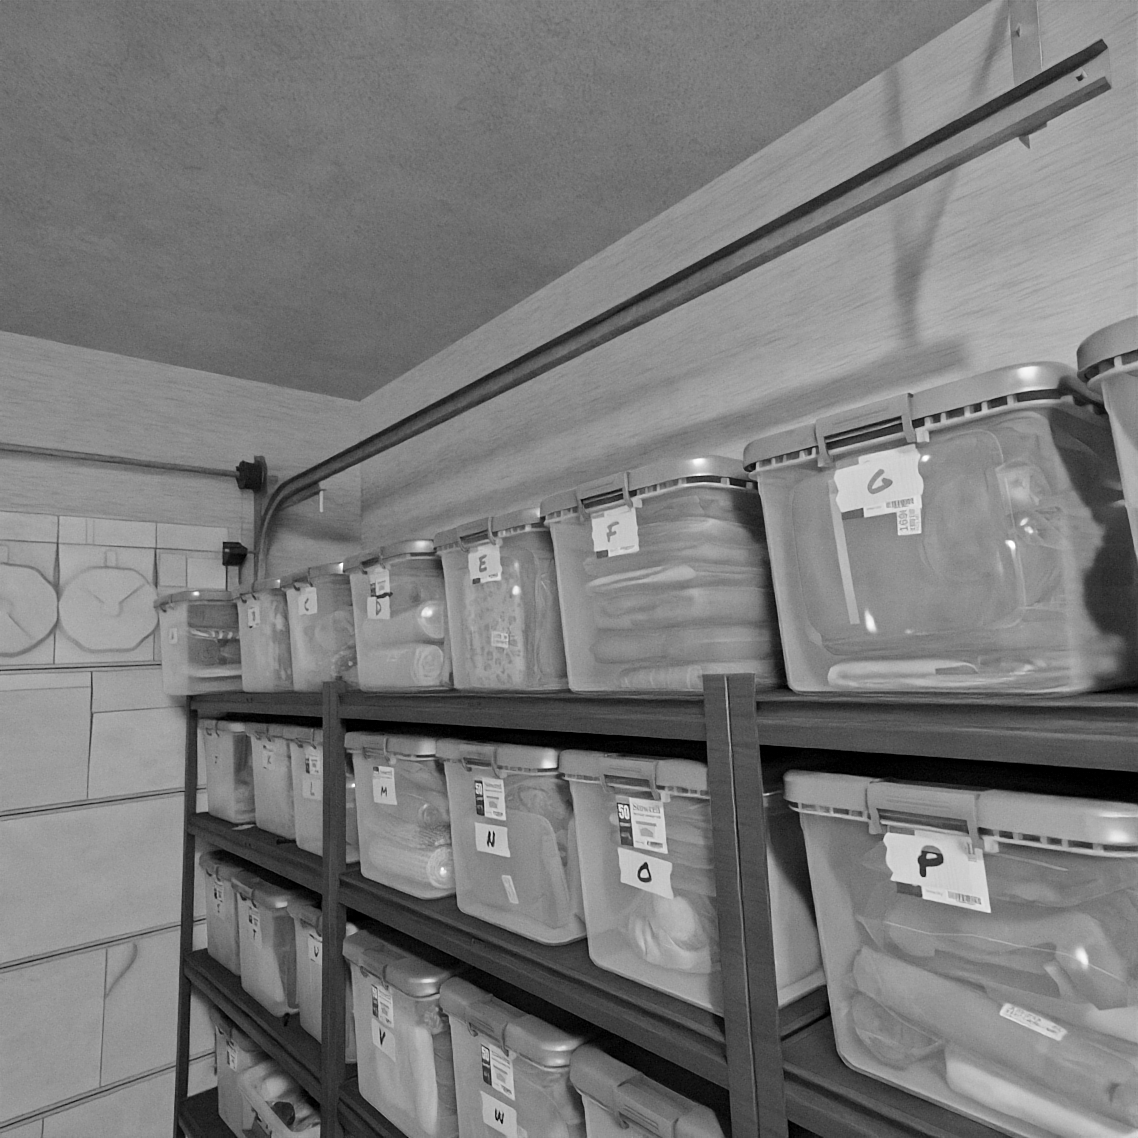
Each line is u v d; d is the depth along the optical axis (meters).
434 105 1.731
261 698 2.339
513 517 1.429
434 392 3.077
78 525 2.793
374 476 3.443
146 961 2.786
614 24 1.537
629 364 2.246
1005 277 1.489
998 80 1.519
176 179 1.959
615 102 1.744
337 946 1.848
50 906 2.633
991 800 0.782
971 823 0.788
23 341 2.801
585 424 2.382
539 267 2.438
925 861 0.845
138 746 2.836
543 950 1.330
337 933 1.852
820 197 1.240
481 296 2.612
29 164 1.896
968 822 0.790
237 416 3.233
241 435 3.234
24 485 2.753
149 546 2.925
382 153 1.882
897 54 1.652
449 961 1.662
